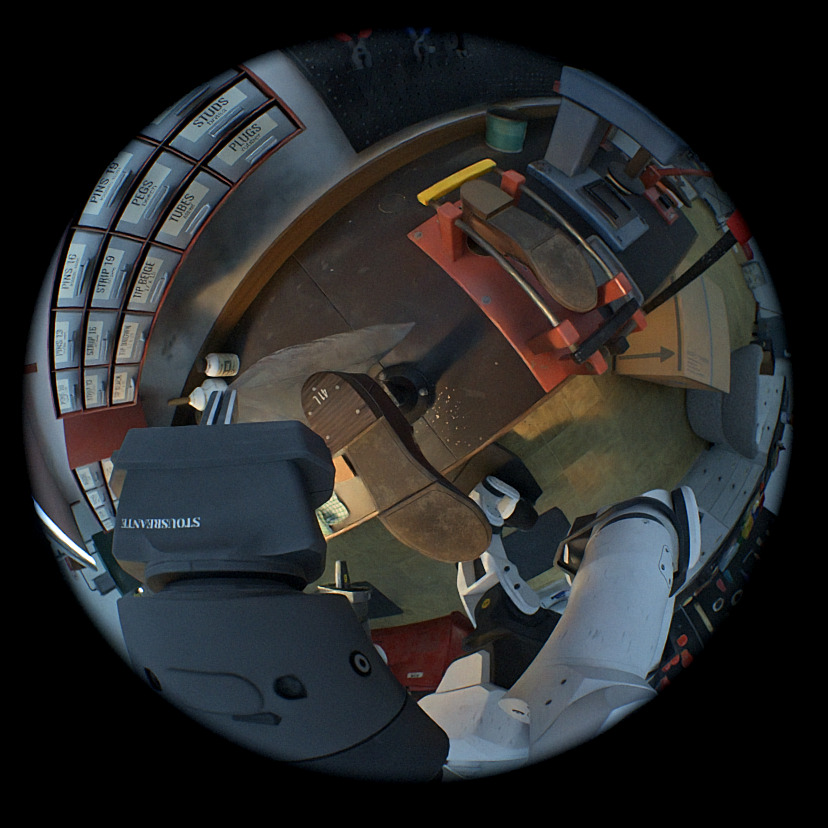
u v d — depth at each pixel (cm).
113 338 14.3
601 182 23.1
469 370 42.6
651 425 102.4
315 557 6.4
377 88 11.9
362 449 23.8
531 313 37.5
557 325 24.7
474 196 24.2
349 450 24.3
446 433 45.0
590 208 27.7
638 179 13.0
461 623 147.3
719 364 38.4
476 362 42.1
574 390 114.6
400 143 30.7
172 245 14.5
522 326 38.2
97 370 13.2
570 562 13.9
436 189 24.8
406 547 150.7
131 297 13.7
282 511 6.5
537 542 129.4
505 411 42.1
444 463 45.9
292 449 8.7
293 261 47.2
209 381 51.8
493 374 41.7
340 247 44.3
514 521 96.4
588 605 5.8
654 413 100.9
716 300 32.3
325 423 21.7
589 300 23.6
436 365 43.8
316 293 46.9
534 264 24.2
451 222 25.7
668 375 58.9
